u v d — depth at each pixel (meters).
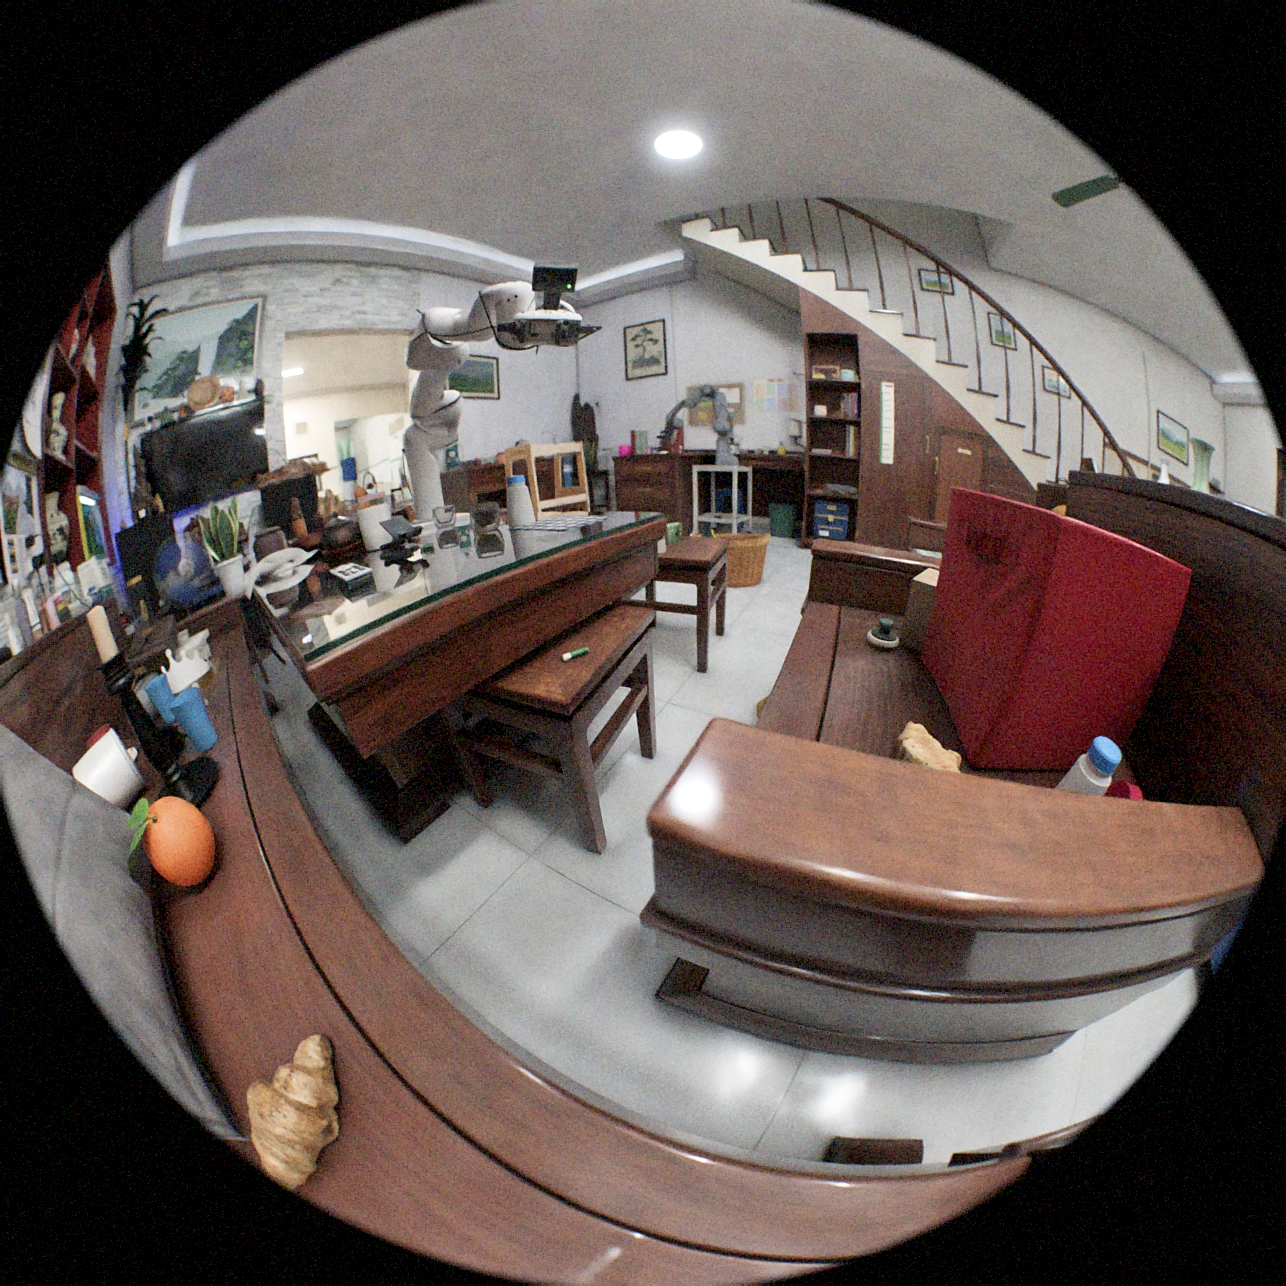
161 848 0.104
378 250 1.319
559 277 0.378
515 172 1.072
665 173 1.257
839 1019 0.232
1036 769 0.267
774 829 0.168
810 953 0.178
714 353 3.160
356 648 0.300
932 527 1.196
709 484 3.838
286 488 1.496
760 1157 0.071
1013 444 1.602
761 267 1.918
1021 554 0.241
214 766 0.289
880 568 0.670
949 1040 0.171
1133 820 0.081
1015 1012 0.101
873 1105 0.159
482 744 0.631
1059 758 0.249
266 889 0.181
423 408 0.809
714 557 1.125
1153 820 0.068
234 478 1.290
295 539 0.886
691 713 1.064
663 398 3.639
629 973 0.440
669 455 2.693
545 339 0.424
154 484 0.753
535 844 0.679
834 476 2.700
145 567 0.696
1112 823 0.092
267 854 0.216
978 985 0.116
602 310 3.405
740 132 0.748
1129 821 0.083
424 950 0.434
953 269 1.181
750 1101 0.222
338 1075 0.064
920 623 0.530
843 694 0.460
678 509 2.896
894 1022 0.193
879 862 0.139
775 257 1.804
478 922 0.507
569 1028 0.347
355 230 1.066
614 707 1.106
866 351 1.900
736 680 1.204
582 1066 0.289
